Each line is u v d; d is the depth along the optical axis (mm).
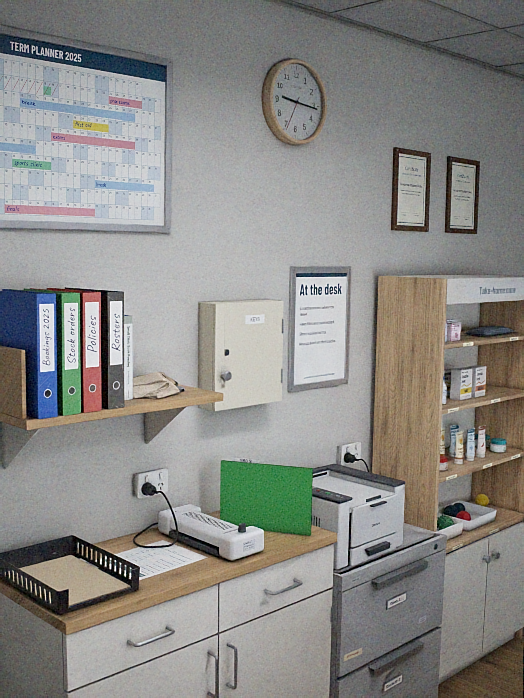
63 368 2153
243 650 2512
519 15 3075
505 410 3936
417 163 3598
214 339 2783
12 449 2325
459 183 3836
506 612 3790
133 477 2705
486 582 3634
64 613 2103
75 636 2084
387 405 3455
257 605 2536
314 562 2703
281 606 2612
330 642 2802
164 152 2663
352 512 2850
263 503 2759
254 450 3080
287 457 3207
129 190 2584
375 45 3343
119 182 2556
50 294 2107
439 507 3915
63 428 2507
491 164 4025
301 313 3177
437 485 3317
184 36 2681
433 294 3256
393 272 3561
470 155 3890
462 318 3898
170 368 2771
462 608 3511
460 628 3516
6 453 2353
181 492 2854
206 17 2735
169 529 2682
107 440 2622
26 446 2426
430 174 3656
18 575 2228
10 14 2262
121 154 2551
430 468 3322
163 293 2722
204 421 2897
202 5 2719
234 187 2892
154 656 2270
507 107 4082
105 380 2259
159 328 2724
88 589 2230
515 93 4123
